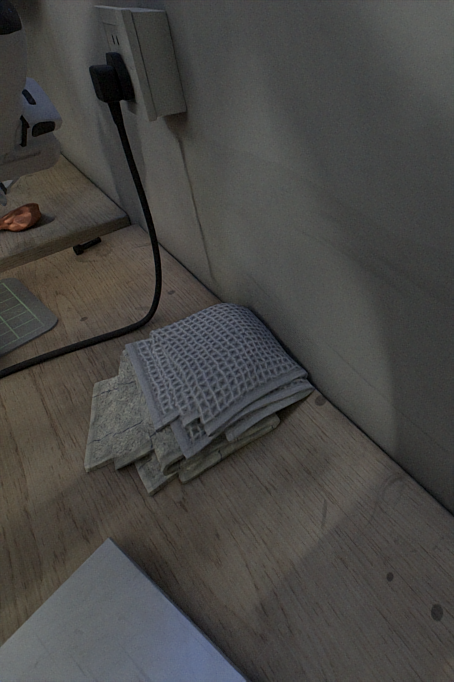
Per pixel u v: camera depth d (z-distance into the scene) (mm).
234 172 420
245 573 302
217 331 429
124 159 675
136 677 246
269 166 369
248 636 272
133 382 409
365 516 335
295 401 417
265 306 472
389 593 293
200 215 522
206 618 280
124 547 314
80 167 934
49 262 630
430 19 214
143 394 386
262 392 396
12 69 468
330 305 372
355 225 311
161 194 601
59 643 258
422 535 324
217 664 251
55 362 465
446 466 328
